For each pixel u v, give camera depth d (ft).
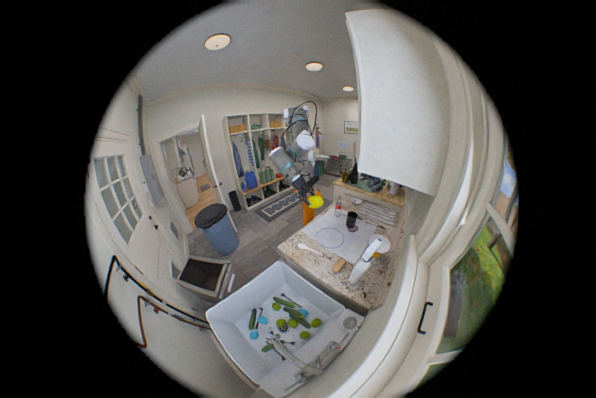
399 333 0.355
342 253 2.188
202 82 3.283
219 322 1.295
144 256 1.295
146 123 1.976
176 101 3.002
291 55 3.115
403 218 2.367
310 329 1.760
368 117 0.972
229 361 1.119
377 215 3.039
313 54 3.115
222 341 0.850
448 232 0.545
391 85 0.605
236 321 1.777
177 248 3.908
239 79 4.780
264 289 2.243
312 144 1.981
